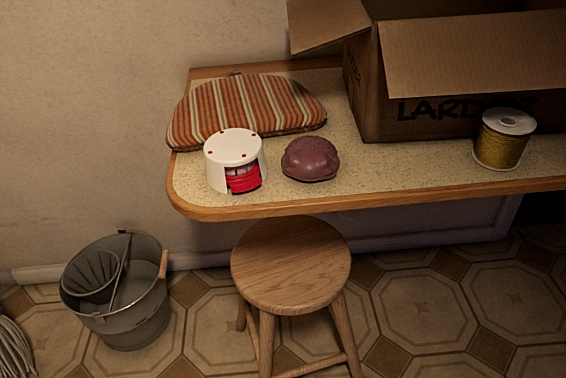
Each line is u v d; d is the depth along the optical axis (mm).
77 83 995
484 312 1264
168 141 717
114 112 1052
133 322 1133
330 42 600
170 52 962
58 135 1084
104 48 945
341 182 643
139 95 1027
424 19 573
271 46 970
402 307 1294
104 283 1256
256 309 1322
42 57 948
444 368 1142
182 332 1275
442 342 1199
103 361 1218
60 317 1342
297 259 895
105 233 1330
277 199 622
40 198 1218
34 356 1245
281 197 625
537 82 532
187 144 710
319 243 925
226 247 1414
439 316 1263
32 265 1405
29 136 1080
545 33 555
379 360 1171
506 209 1365
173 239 1370
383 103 660
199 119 750
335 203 614
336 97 840
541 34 555
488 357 1158
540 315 1246
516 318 1243
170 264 1428
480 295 1309
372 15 814
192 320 1305
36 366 1220
